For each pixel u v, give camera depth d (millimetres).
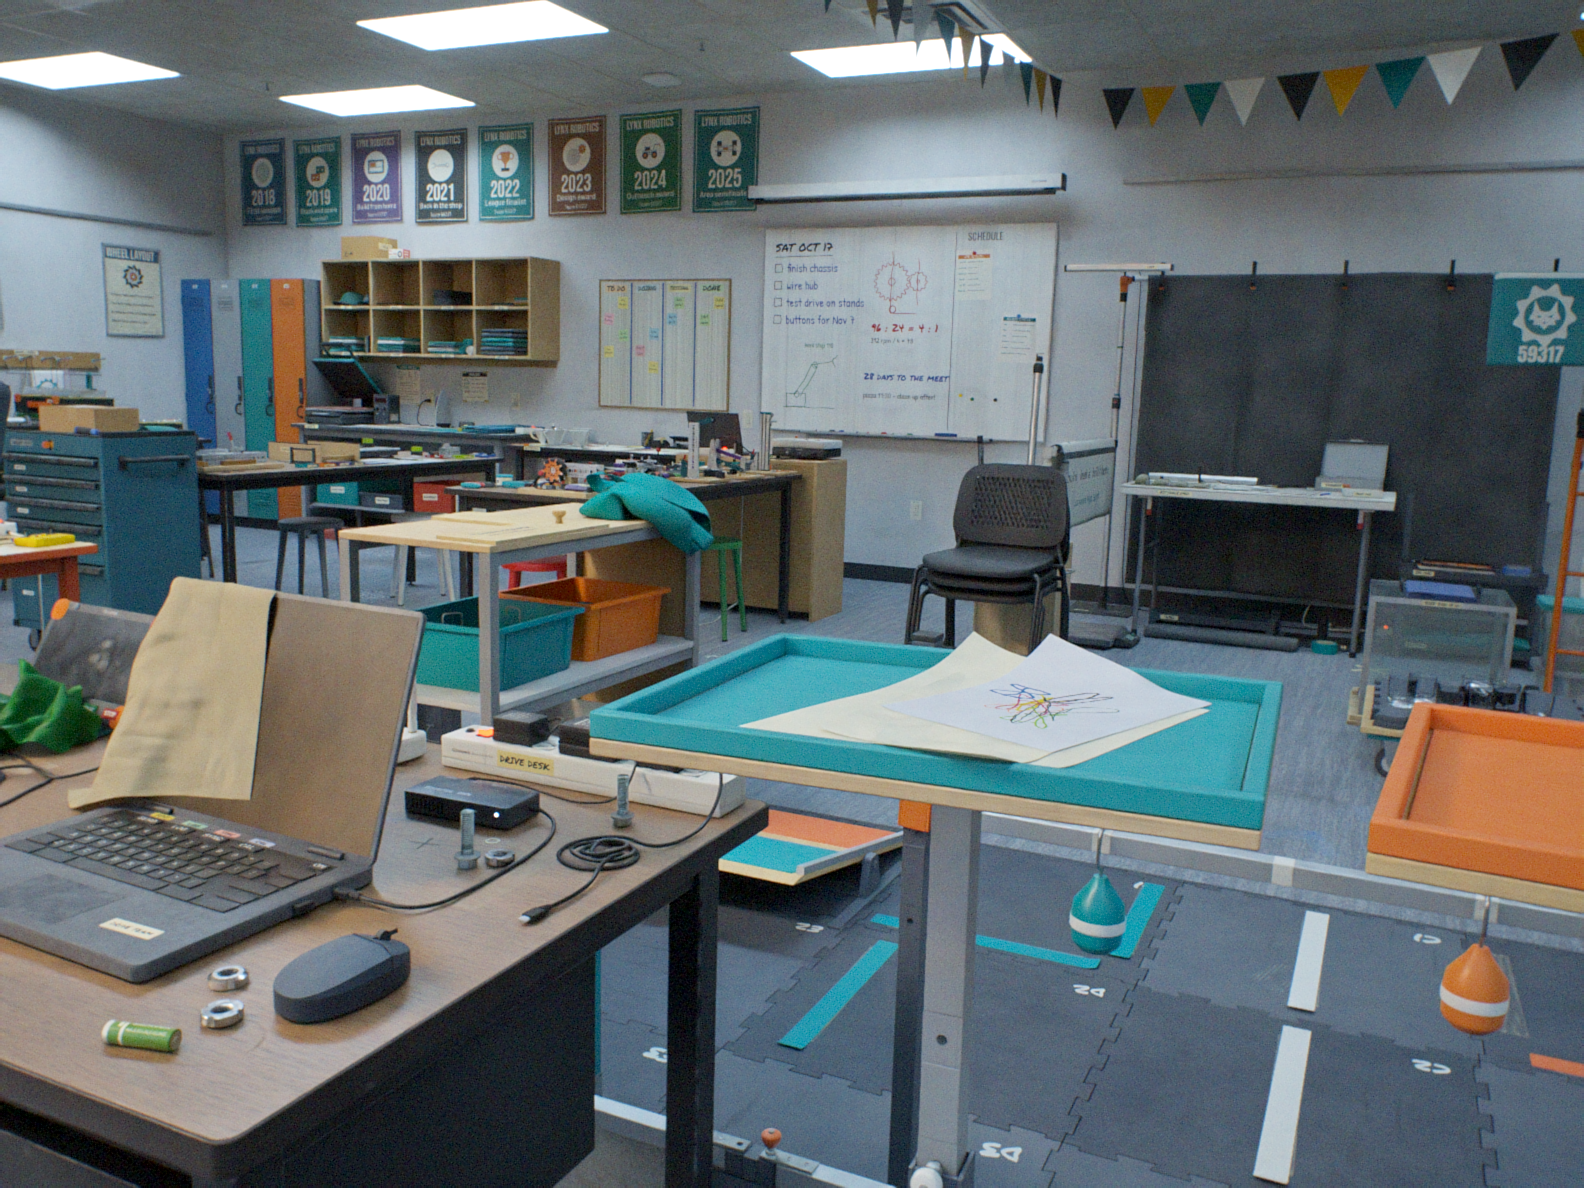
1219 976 2616
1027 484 5019
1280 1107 2138
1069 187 7073
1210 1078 2224
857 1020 2389
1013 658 1048
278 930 1005
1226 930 2843
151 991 901
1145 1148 2011
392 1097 985
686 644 3494
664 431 8375
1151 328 6745
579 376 8597
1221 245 6780
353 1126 949
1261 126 6622
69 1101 779
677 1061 1349
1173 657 5844
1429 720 926
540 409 8767
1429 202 6346
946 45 5091
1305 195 6577
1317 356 6414
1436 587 4754
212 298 9313
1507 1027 2439
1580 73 6012
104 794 1215
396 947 919
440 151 8822
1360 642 6315
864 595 7311
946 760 756
